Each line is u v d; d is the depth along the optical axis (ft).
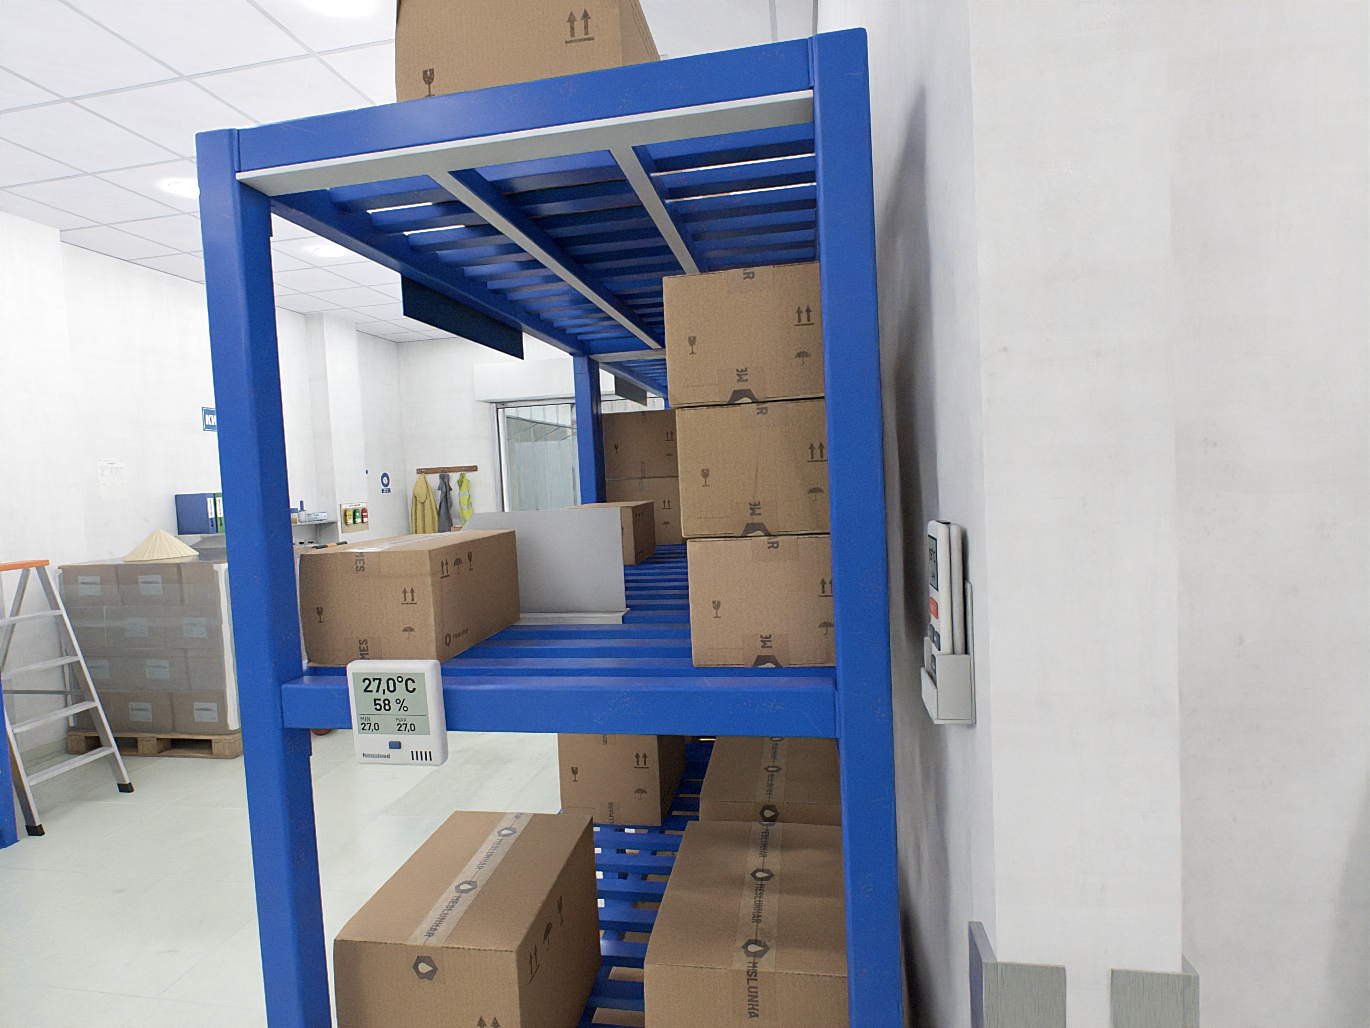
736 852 3.355
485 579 3.128
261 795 2.565
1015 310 1.571
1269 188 1.981
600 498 6.636
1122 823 1.592
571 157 2.796
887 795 2.170
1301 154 1.962
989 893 1.709
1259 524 2.034
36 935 8.367
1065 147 1.534
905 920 3.499
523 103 2.265
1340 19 1.927
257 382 2.510
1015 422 1.584
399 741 2.397
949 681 1.783
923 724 2.661
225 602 13.689
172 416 18.112
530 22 2.835
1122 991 1.605
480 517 3.658
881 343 3.525
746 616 2.456
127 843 10.537
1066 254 1.546
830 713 2.203
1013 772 1.627
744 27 9.250
